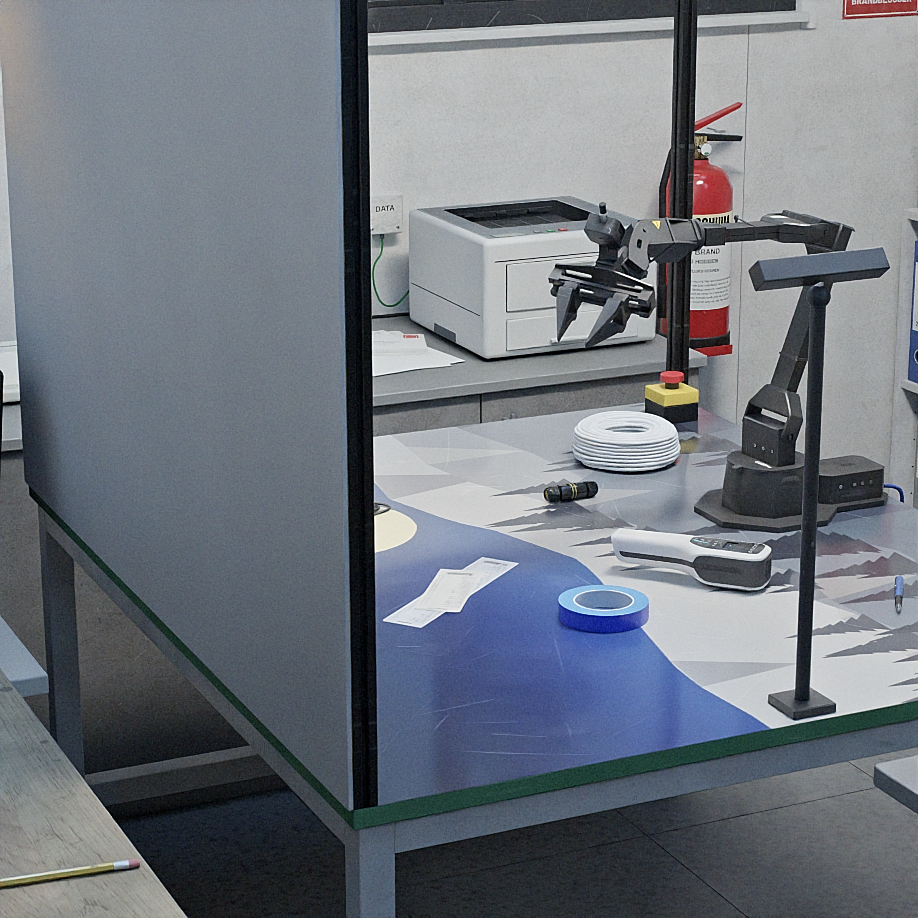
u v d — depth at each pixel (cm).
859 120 519.5
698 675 295.8
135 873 206.5
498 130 483.7
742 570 323.2
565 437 398.8
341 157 238.2
